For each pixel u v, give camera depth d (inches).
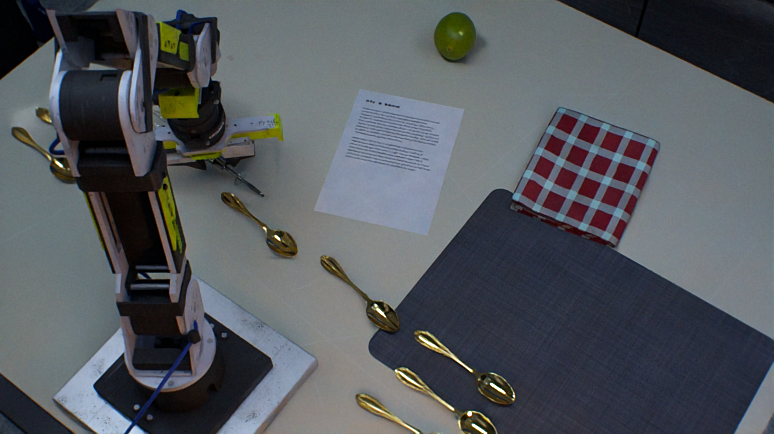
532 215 46.06
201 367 37.72
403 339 42.55
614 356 41.92
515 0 54.43
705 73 51.15
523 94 50.50
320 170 47.91
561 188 46.68
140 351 37.24
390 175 47.65
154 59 30.99
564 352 42.07
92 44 31.73
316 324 43.11
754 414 40.40
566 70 51.40
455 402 40.85
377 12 54.05
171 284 34.72
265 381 40.85
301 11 54.20
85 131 28.90
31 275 44.77
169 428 39.12
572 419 40.34
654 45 56.82
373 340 42.54
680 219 45.96
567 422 40.27
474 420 40.26
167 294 36.03
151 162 31.35
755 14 50.66
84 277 44.67
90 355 42.42
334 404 40.97
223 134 44.06
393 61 51.94
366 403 40.79
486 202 46.59
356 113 49.91
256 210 46.62
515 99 50.31
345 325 43.06
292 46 52.69
